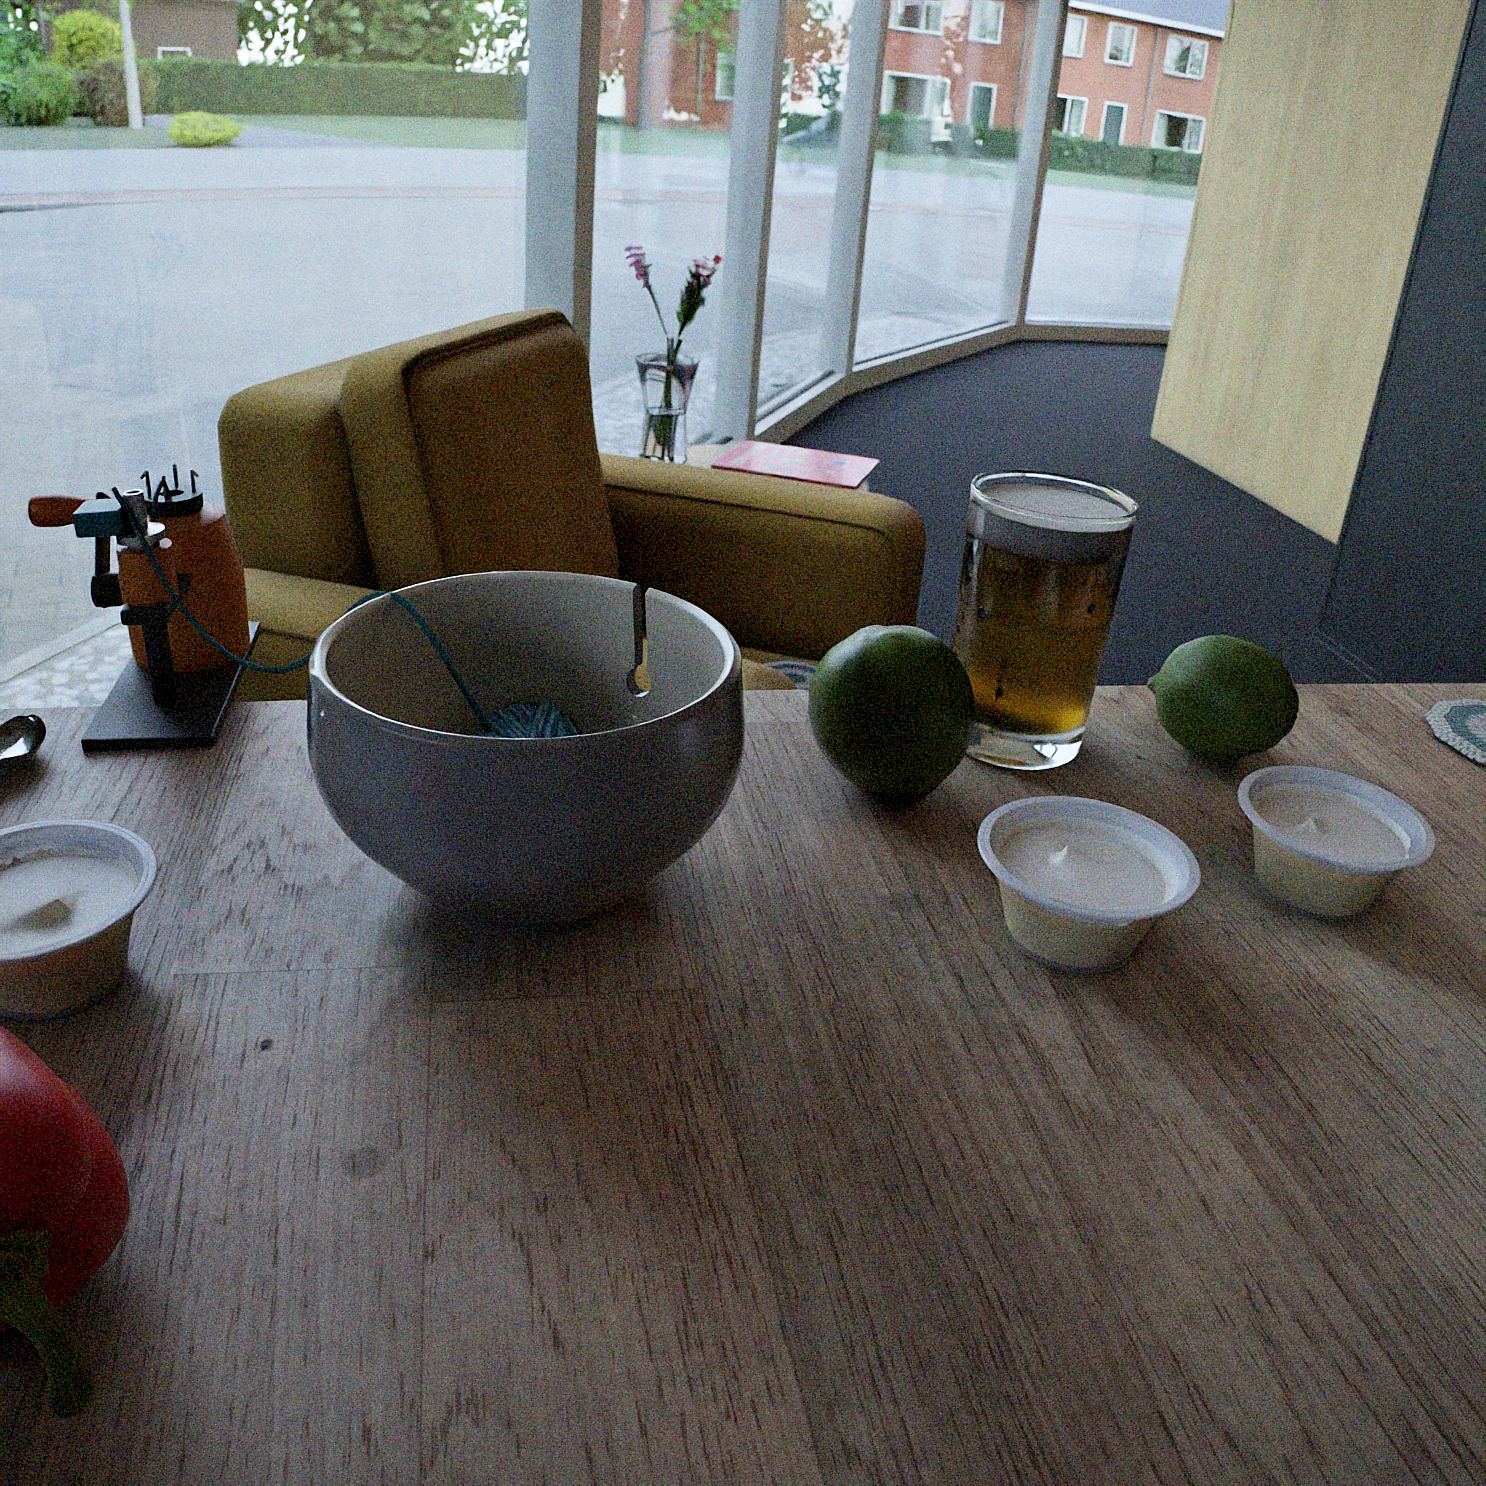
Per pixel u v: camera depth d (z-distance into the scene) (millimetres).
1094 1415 284
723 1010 412
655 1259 319
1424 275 2105
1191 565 3299
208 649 590
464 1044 386
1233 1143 371
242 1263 303
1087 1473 270
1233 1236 337
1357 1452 276
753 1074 385
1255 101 3854
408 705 484
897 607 1472
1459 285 2021
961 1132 369
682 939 444
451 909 423
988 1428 280
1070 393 5339
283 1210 320
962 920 468
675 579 1519
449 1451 264
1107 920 427
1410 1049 415
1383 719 666
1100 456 4323
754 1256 322
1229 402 4161
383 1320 293
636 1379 286
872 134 4391
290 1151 339
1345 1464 273
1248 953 461
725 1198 340
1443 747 640
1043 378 5606
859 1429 278
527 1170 342
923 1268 322
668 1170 347
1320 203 3577
